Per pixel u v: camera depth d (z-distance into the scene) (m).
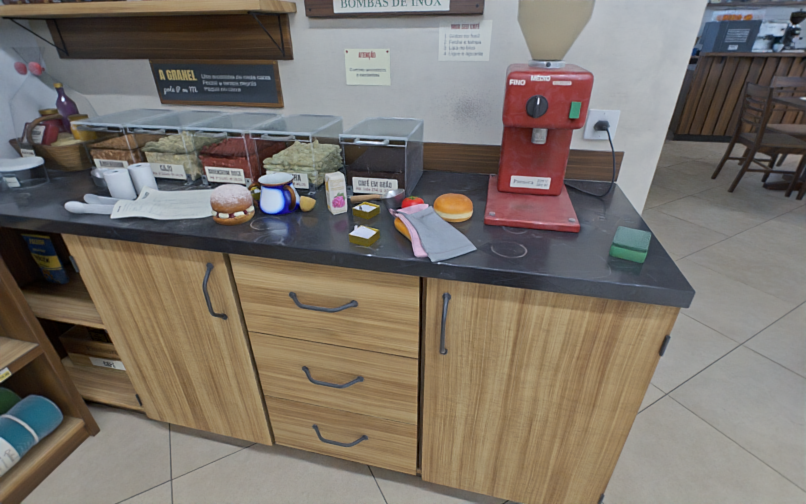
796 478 1.308
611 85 1.118
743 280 2.340
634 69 1.088
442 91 1.229
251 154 1.192
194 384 1.247
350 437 1.189
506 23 1.106
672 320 0.768
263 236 0.918
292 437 1.260
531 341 0.869
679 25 1.021
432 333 0.923
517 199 1.048
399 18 1.162
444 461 1.139
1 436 1.216
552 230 0.928
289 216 1.017
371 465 1.354
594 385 0.886
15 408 1.296
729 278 2.360
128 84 1.471
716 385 1.652
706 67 4.813
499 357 0.911
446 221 0.982
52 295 1.422
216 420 1.316
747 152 4.206
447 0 1.083
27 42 1.450
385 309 0.922
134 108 1.514
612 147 1.074
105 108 1.544
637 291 0.735
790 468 1.338
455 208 0.955
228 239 0.908
